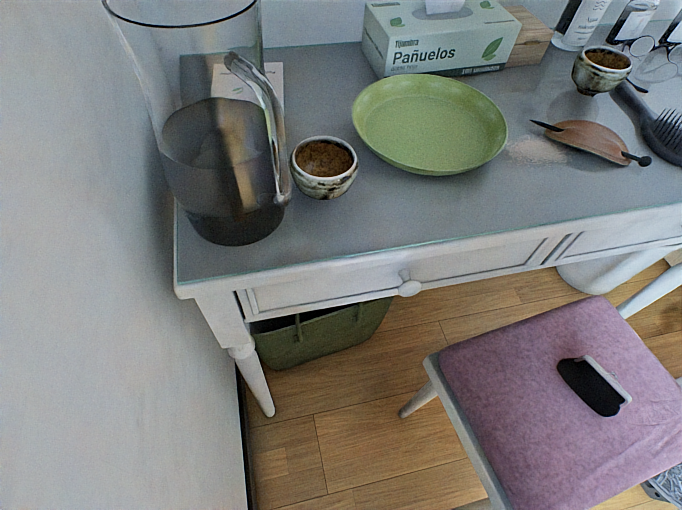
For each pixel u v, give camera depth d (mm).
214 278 391
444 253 442
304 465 959
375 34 577
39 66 279
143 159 498
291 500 916
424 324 1190
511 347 660
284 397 1049
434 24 558
